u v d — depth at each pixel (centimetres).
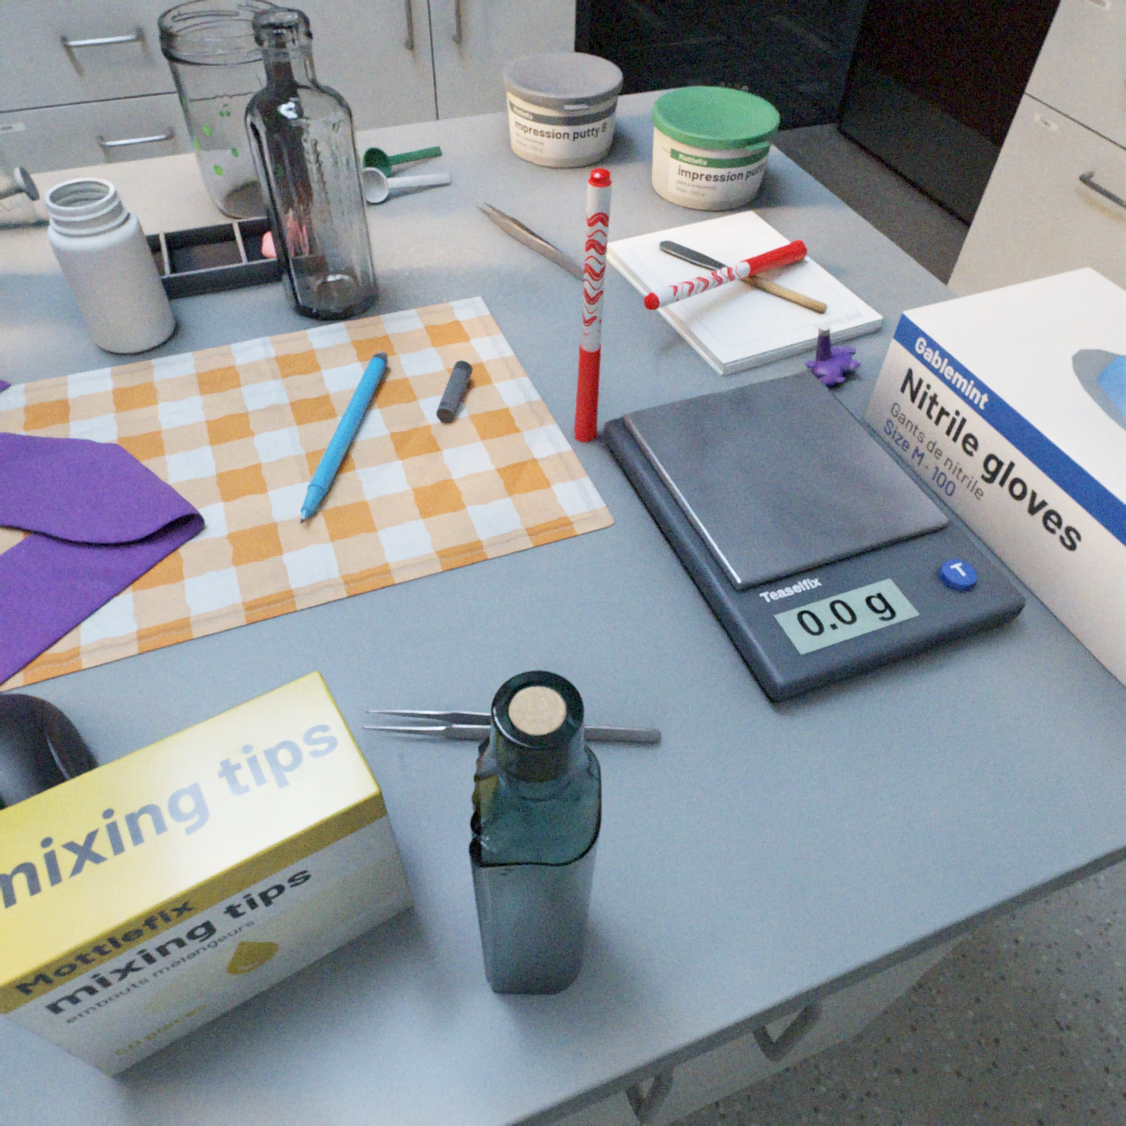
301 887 25.4
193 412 47.9
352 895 27.6
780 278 57.1
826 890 31.6
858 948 30.3
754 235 60.7
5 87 147.0
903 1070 104.7
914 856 32.6
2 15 140.1
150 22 148.0
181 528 42.0
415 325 53.9
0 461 44.5
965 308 44.3
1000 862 32.5
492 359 51.8
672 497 42.2
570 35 175.0
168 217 61.9
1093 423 38.5
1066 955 114.0
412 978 29.3
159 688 36.4
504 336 53.6
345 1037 28.1
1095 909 118.0
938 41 232.5
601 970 29.6
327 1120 26.6
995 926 116.2
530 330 54.1
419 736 35.3
